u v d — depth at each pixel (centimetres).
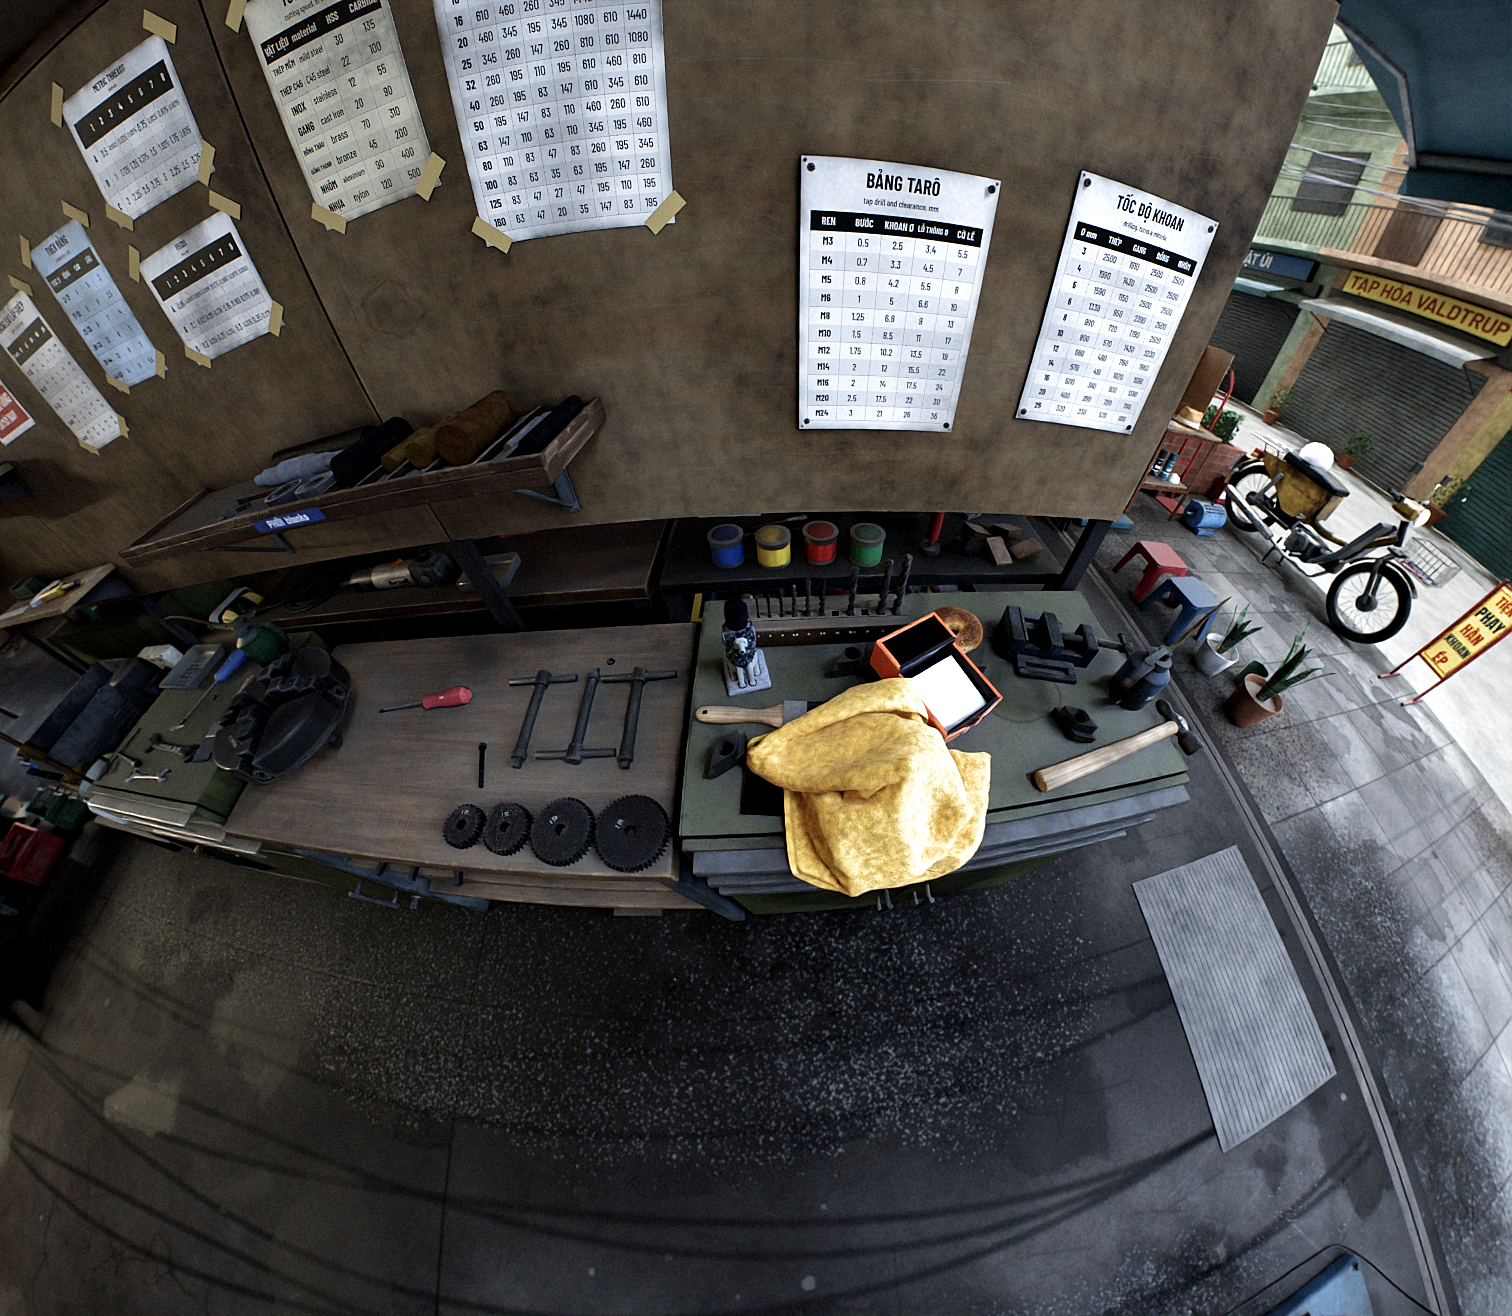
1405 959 81.8
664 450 51.3
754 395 47.3
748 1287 49.3
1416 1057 60.6
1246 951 95.4
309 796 46.6
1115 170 28.6
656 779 55.7
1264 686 142.8
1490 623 119.4
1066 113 25.1
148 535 29.6
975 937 106.5
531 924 101.0
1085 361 45.2
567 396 43.8
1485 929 79.1
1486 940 76.3
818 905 96.7
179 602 68.3
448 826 46.4
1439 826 112.8
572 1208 56.3
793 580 77.6
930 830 45.8
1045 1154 68.0
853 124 26.7
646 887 66.8
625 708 63.0
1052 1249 52.7
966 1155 69.6
